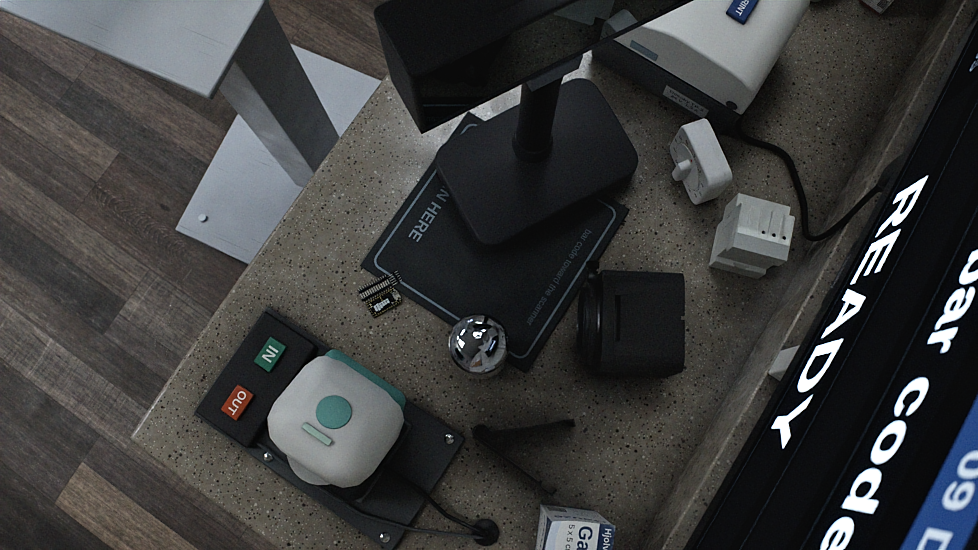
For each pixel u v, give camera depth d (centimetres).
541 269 78.7
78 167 176.1
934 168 38.5
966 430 22.0
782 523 30.7
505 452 75.3
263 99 119.7
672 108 82.6
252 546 159.6
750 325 78.0
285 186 174.0
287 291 78.3
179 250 172.2
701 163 74.0
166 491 161.6
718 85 72.9
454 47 45.8
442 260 78.9
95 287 170.4
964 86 41.3
